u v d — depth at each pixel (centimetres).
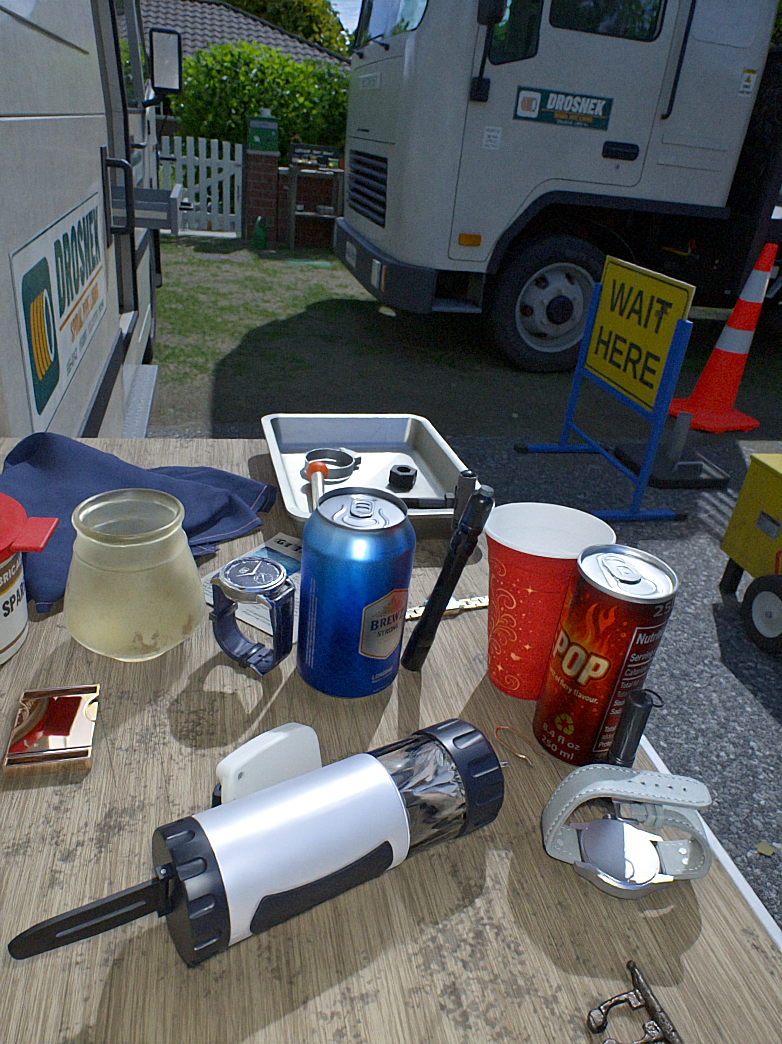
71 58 114.7
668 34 351.6
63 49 108.5
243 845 28.9
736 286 414.6
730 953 32.7
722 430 370.0
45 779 37.4
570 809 33.7
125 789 37.4
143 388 241.2
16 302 77.5
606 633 37.2
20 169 79.9
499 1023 29.1
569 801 33.9
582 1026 29.3
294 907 29.6
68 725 39.6
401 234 386.6
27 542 41.8
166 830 29.1
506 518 47.0
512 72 344.8
